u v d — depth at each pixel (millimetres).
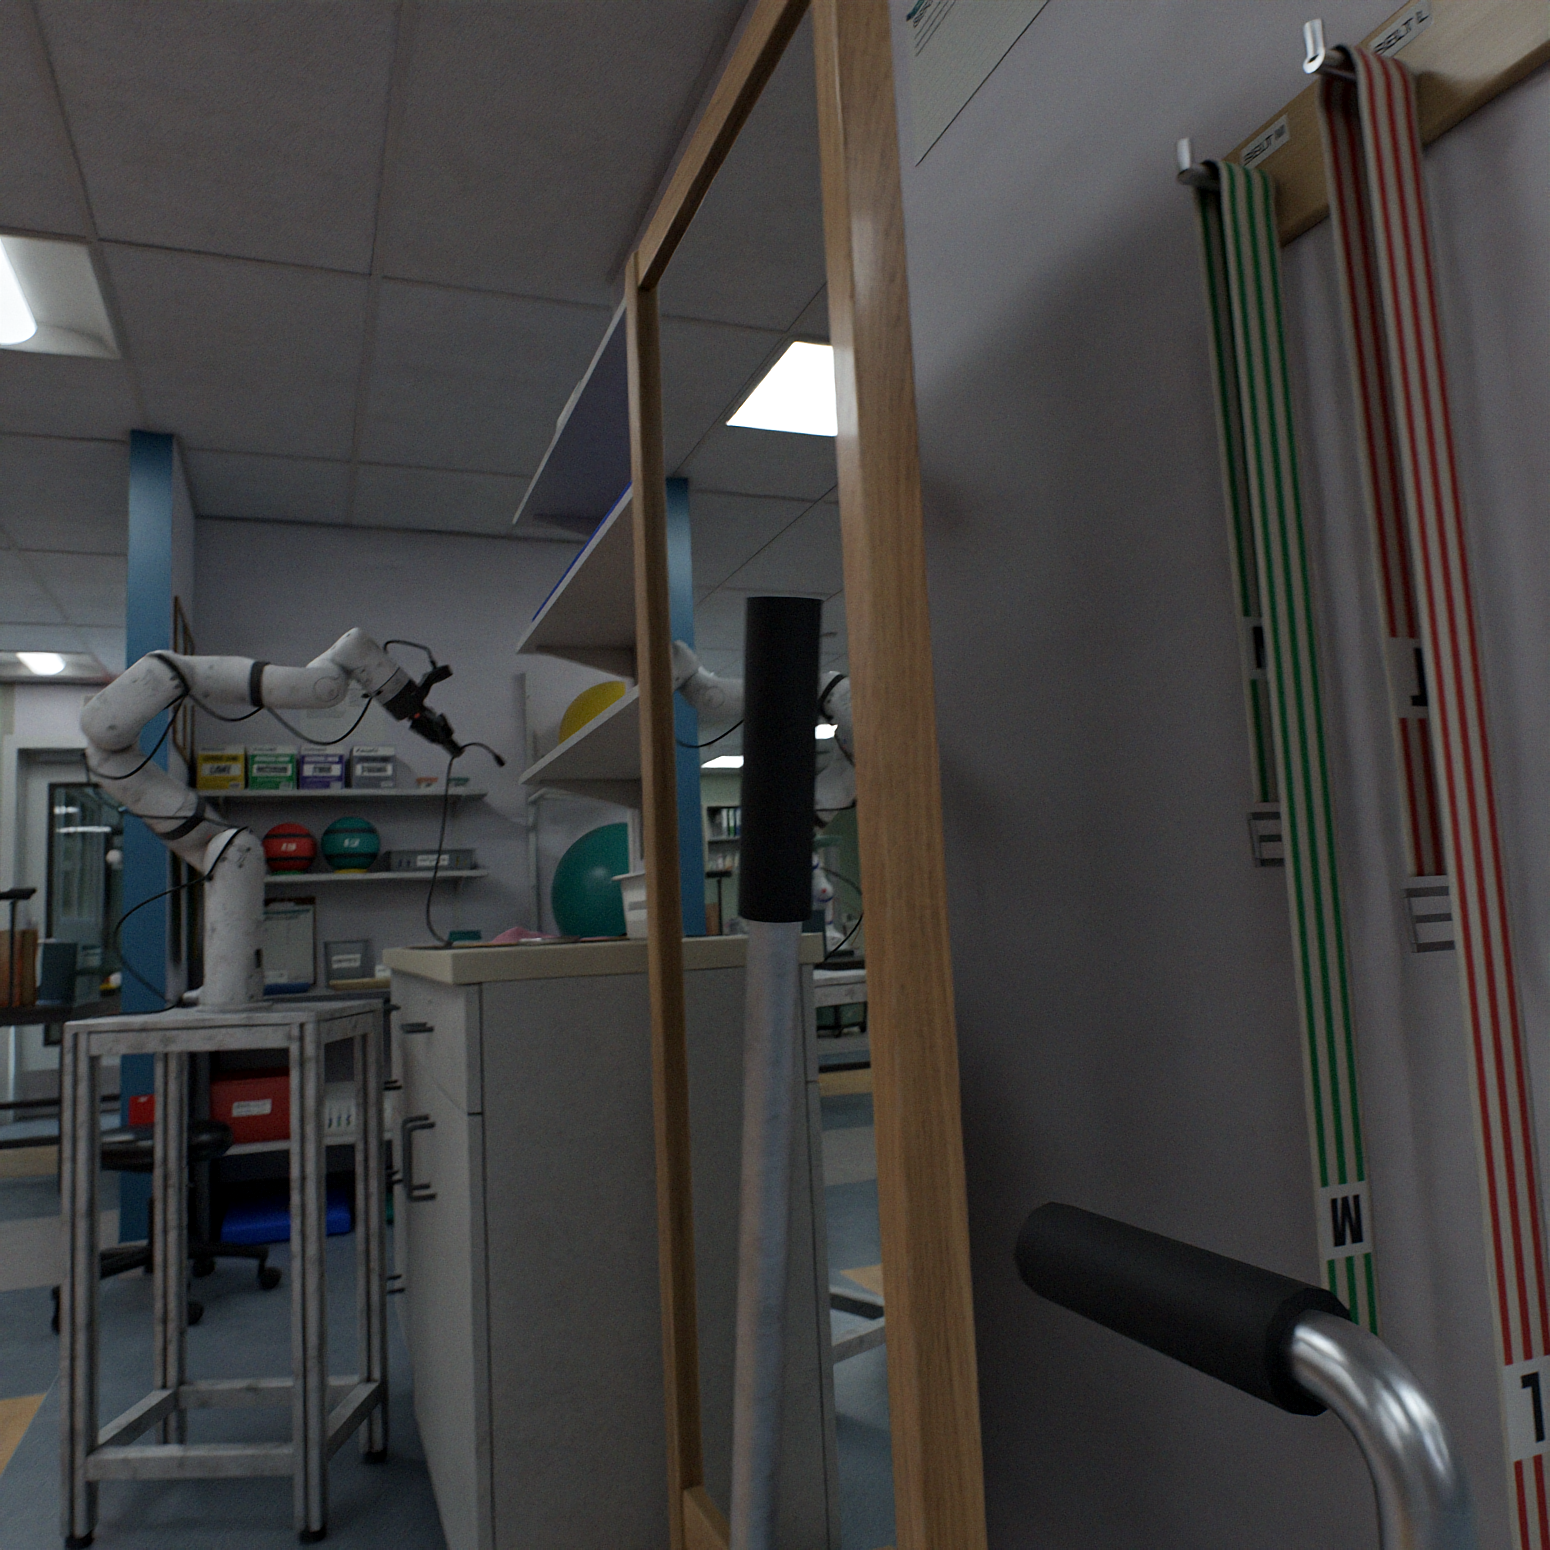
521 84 2285
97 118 2312
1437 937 824
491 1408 1376
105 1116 6888
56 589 5289
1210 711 1032
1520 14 744
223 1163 4259
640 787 2738
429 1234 1833
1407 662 775
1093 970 1186
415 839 4634
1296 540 881
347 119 2359
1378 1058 870
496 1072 1422
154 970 3547
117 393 3467
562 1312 1415
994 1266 1355
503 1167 1412
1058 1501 1239
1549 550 748
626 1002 1488
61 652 6377
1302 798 852
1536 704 757
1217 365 916
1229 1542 1008
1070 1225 407
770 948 508
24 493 4176
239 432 3776
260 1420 2353
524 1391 1388
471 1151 1403
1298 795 851
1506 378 774
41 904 7070
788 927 510
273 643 4538
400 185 2576
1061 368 1233
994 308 1352
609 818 4916
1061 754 1236
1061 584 1235
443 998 1633
